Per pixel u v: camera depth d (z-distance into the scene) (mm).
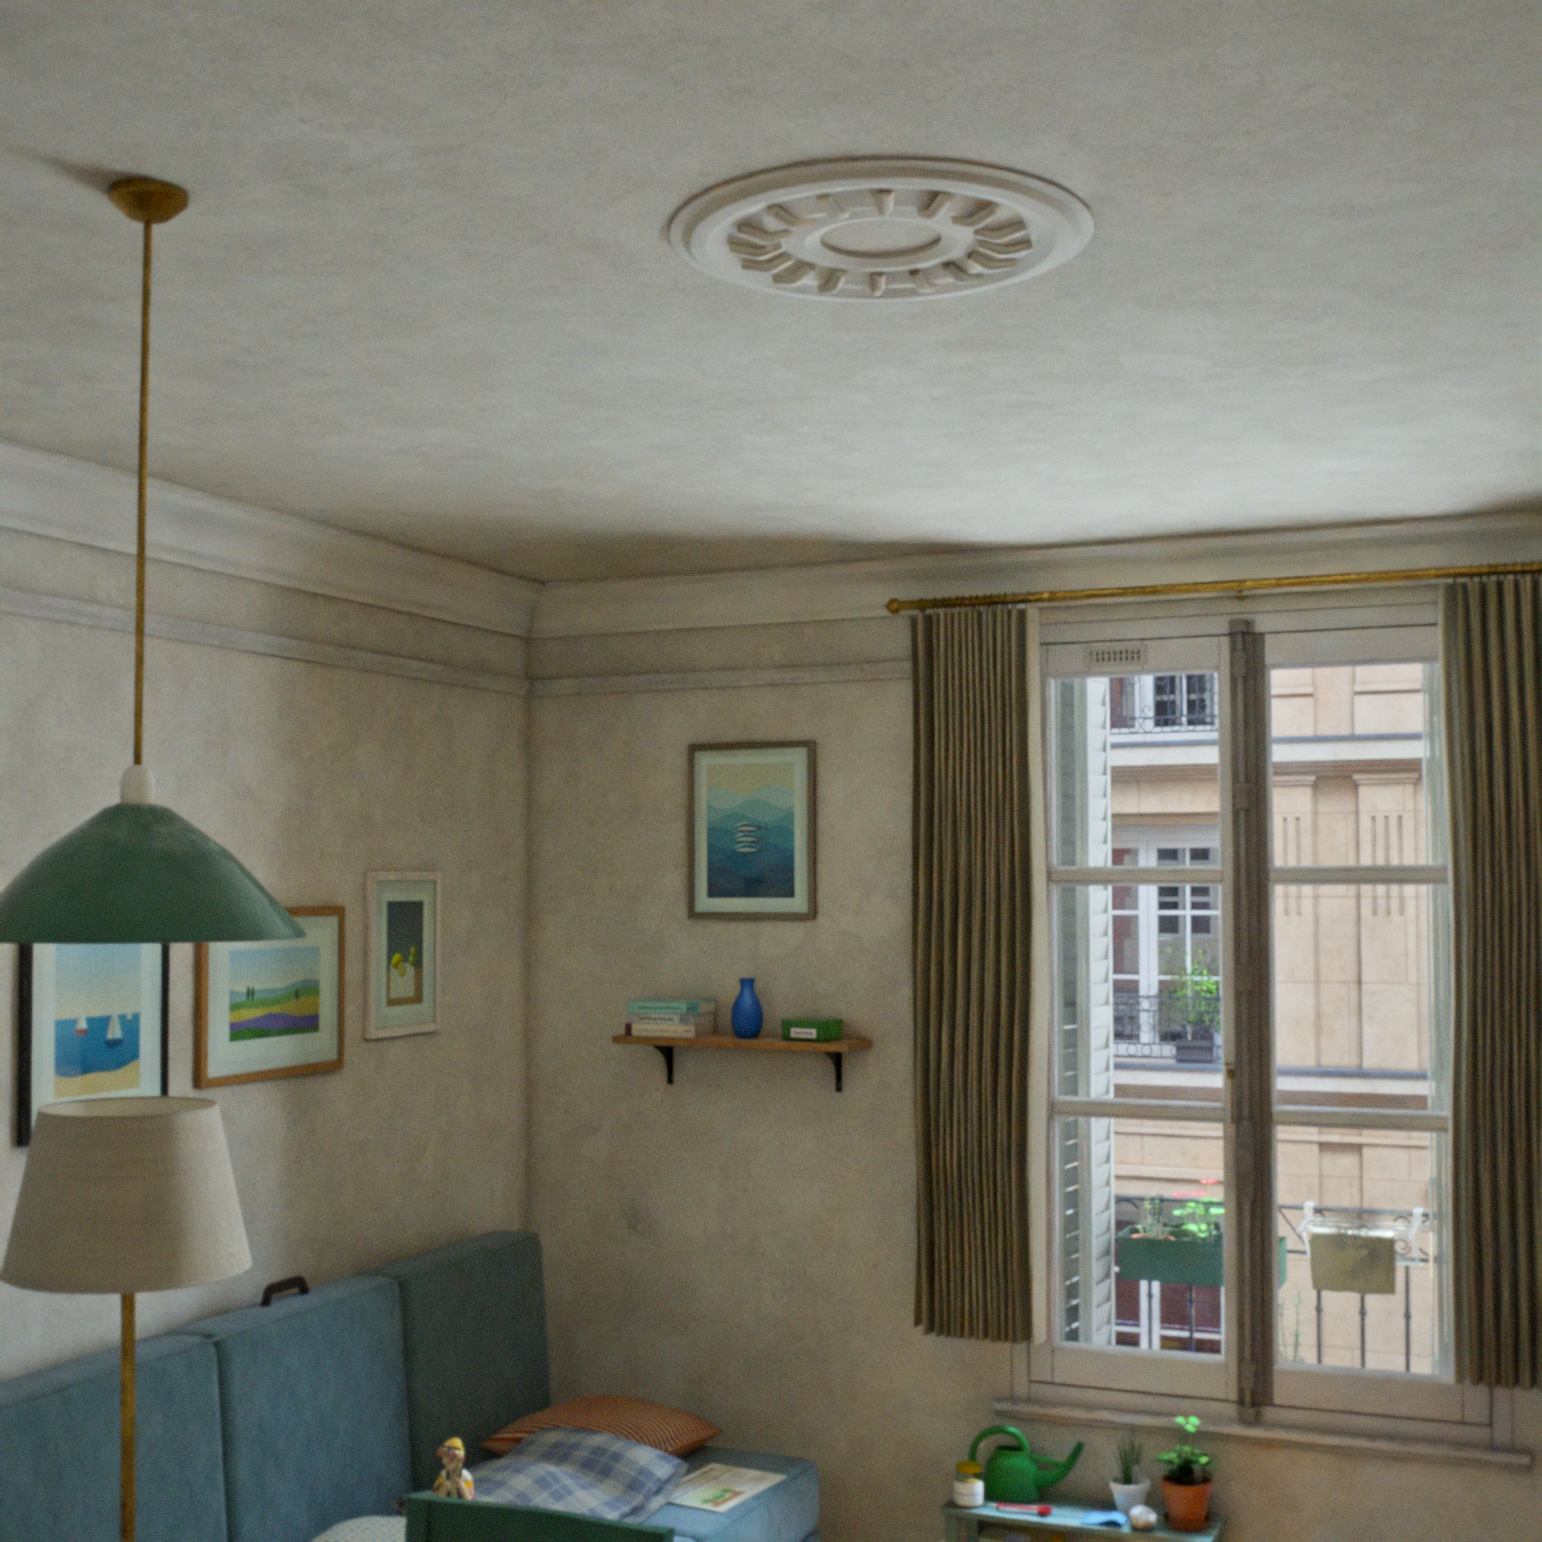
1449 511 4185
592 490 3951
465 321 2740
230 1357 3824
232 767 4200
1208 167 2143
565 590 5186
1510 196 2228
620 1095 5171
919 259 2441
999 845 4623
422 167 2139
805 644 5009
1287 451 3593
